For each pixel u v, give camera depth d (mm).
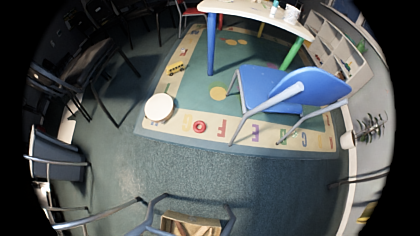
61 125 673
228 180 584
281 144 648
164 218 456
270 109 401
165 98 709
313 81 163
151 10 672
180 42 1035
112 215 441
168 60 919
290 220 450
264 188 558
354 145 459
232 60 916
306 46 1130
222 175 595
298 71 152
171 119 708
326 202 445
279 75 473
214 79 827
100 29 726
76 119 712
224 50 972
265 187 560
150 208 305
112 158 605
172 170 601
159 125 693
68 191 403
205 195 552
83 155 585
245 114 391
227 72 857
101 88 842
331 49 674
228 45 1010
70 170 381
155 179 577
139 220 463
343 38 371
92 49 406
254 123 701
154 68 893
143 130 679
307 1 788
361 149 395
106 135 664
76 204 378
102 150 619
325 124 700
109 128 685
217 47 990
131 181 560
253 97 419
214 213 511
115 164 591
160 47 1023
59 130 646
